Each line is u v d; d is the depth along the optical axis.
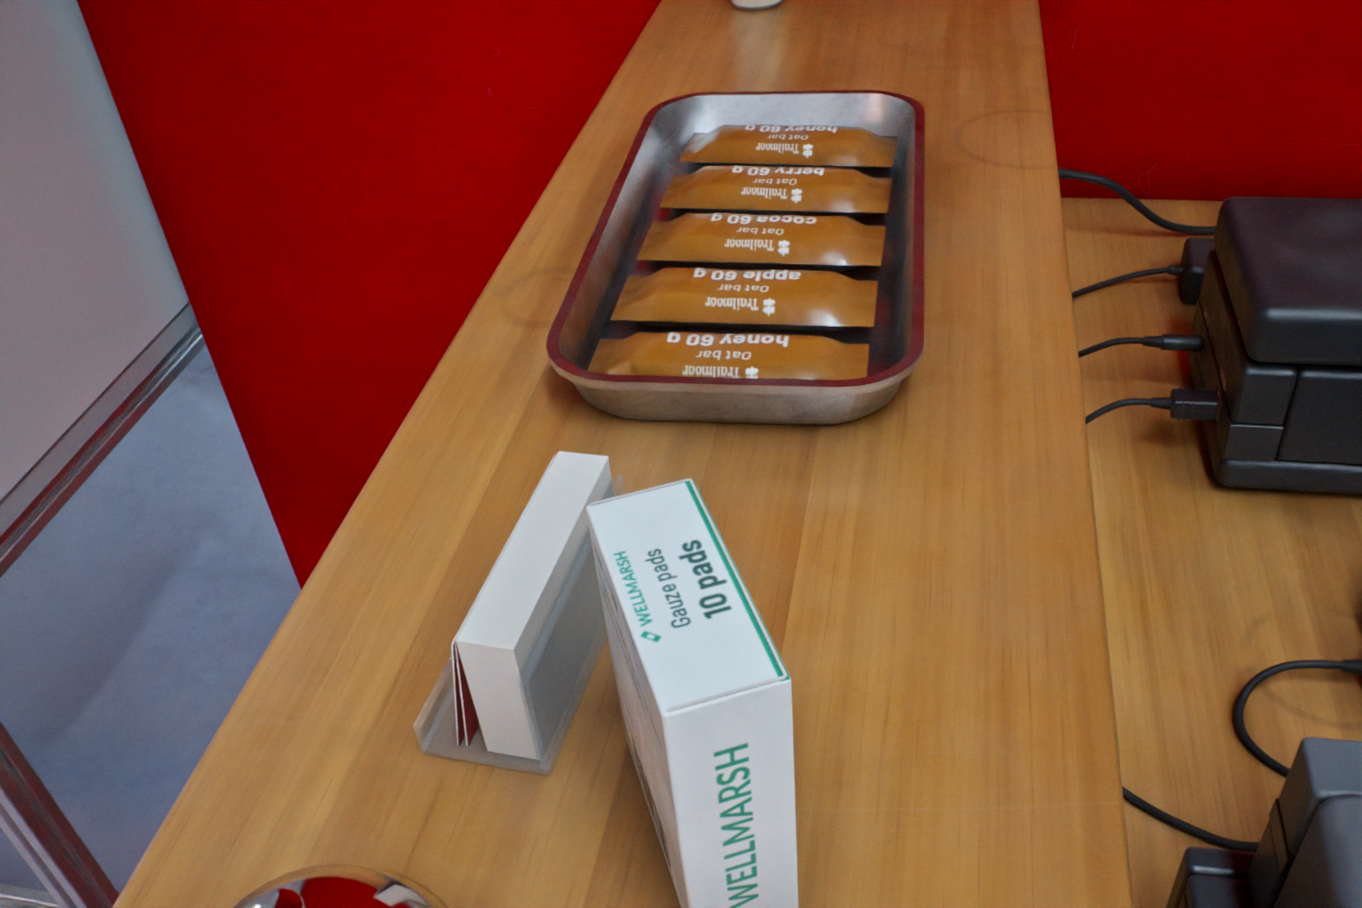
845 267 0.579
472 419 0.521
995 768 0.359
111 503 2.329
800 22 0.877
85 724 1.887
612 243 0.592
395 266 1.262
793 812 0.294
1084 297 0.926
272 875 0.350
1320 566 0.685
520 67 1.094
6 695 1.949
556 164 1.150
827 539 0.444
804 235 0.584
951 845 0.340
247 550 2.187
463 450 0.504
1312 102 0.978
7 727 1.894
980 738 0.368
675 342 0.519
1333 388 0.674
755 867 0.304
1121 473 0.762
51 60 1.148
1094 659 0.389
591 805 0.361
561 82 1.096
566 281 0.608
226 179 1.233
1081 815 0.344
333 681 0.408
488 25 1.074
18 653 2.023
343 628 0.428
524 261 0.628
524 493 0.479
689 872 0.297
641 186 0.649
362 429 1.421
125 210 1.272
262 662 0.418
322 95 1.150
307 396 1.404
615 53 1.068
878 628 0.407
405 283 1.273
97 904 1.317
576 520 0.381
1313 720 0.602
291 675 0.412
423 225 1.223
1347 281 0.669
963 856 0.337
